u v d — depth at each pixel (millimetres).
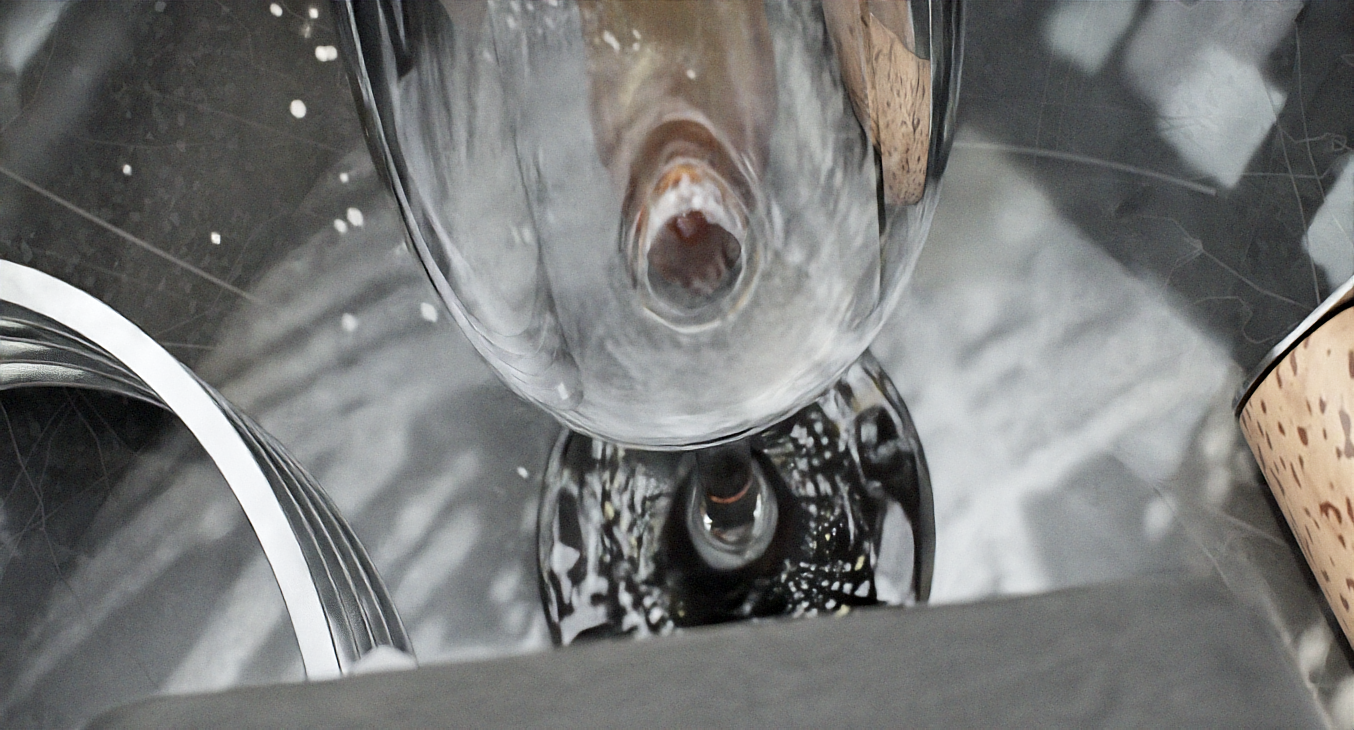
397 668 70
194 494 412
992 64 421
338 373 416
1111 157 416
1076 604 68
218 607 408
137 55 431
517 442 411
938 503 404
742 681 66
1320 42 418
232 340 418
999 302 411
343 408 414
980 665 66
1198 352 407
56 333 376
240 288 420
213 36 431
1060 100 419
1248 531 400
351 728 66
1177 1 421
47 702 406
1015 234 414
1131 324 409
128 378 397
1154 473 403
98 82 431
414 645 404
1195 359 407
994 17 423
